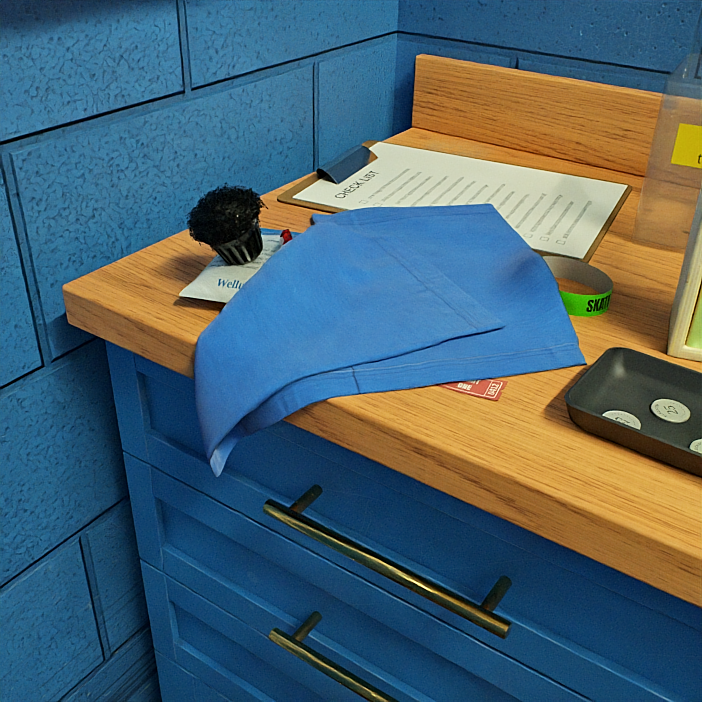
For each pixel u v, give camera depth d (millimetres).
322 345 592
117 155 738
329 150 1009
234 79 832
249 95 858
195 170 826
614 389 558
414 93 1050
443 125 1045
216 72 808
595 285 690
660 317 653
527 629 575
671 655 521
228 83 826
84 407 803
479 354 593
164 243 752
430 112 1048
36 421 758
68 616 880
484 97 997
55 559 836
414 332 609
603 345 615
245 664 848
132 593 961
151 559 850
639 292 689
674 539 444
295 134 943
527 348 601
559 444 512
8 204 662
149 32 724
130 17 703
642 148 916
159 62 744
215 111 824
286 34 876
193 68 781
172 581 845
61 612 869
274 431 643
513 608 585
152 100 752
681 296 578
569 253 741
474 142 1026
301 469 656
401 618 652
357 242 727
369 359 578
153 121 761
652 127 900
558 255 741
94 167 721
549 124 965
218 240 629
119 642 970
